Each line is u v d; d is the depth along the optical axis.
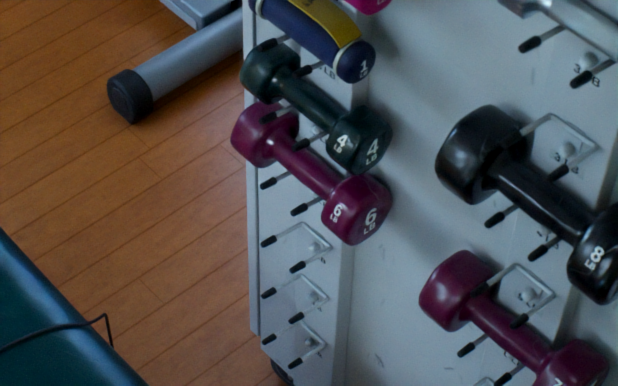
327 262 1.533
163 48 2.602
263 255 1.732
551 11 0.974
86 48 2.600
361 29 1.255
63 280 2.158
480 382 1.351
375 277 1.510
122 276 2.168
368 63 1.227
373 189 1.349
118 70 2.553
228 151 2.392
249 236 1.743
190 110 2.471
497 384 1.216
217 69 2.558
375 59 1.237
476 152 1.101
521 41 1.099
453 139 1.116
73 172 2.346
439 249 1.366
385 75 1.290
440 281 1.262
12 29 2.641
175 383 2.005
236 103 2.487
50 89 2.510
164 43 2.614
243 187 2.325
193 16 2.555
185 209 2.284
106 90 2.510
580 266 1.032
